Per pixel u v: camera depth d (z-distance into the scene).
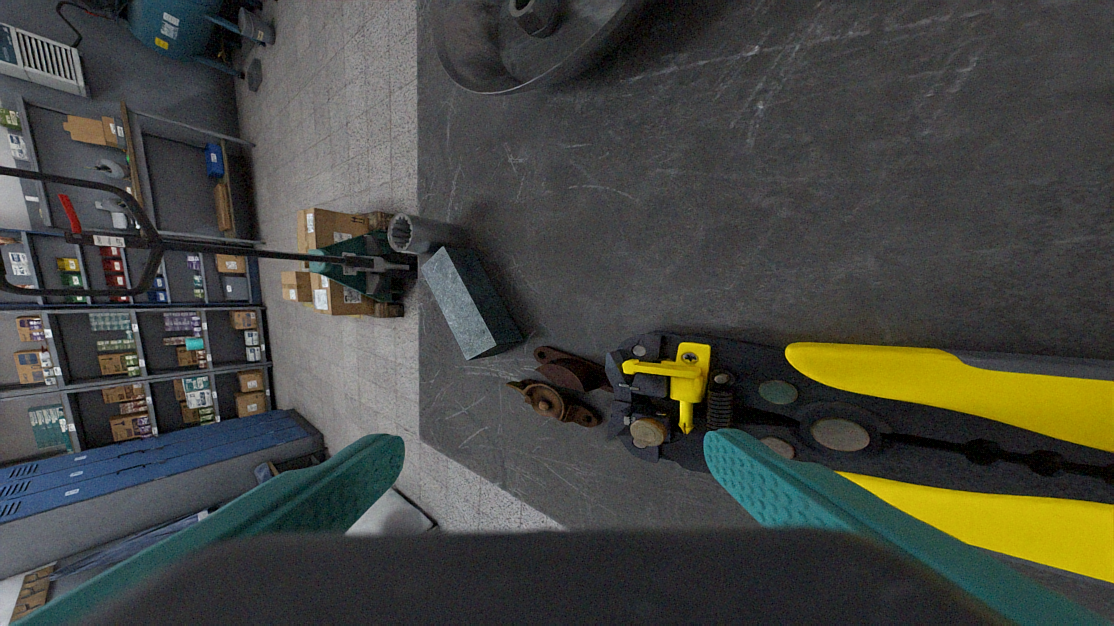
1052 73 0.084
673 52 0.138
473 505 1.741
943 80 0.095
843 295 0.114
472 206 0.227
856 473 0.103
